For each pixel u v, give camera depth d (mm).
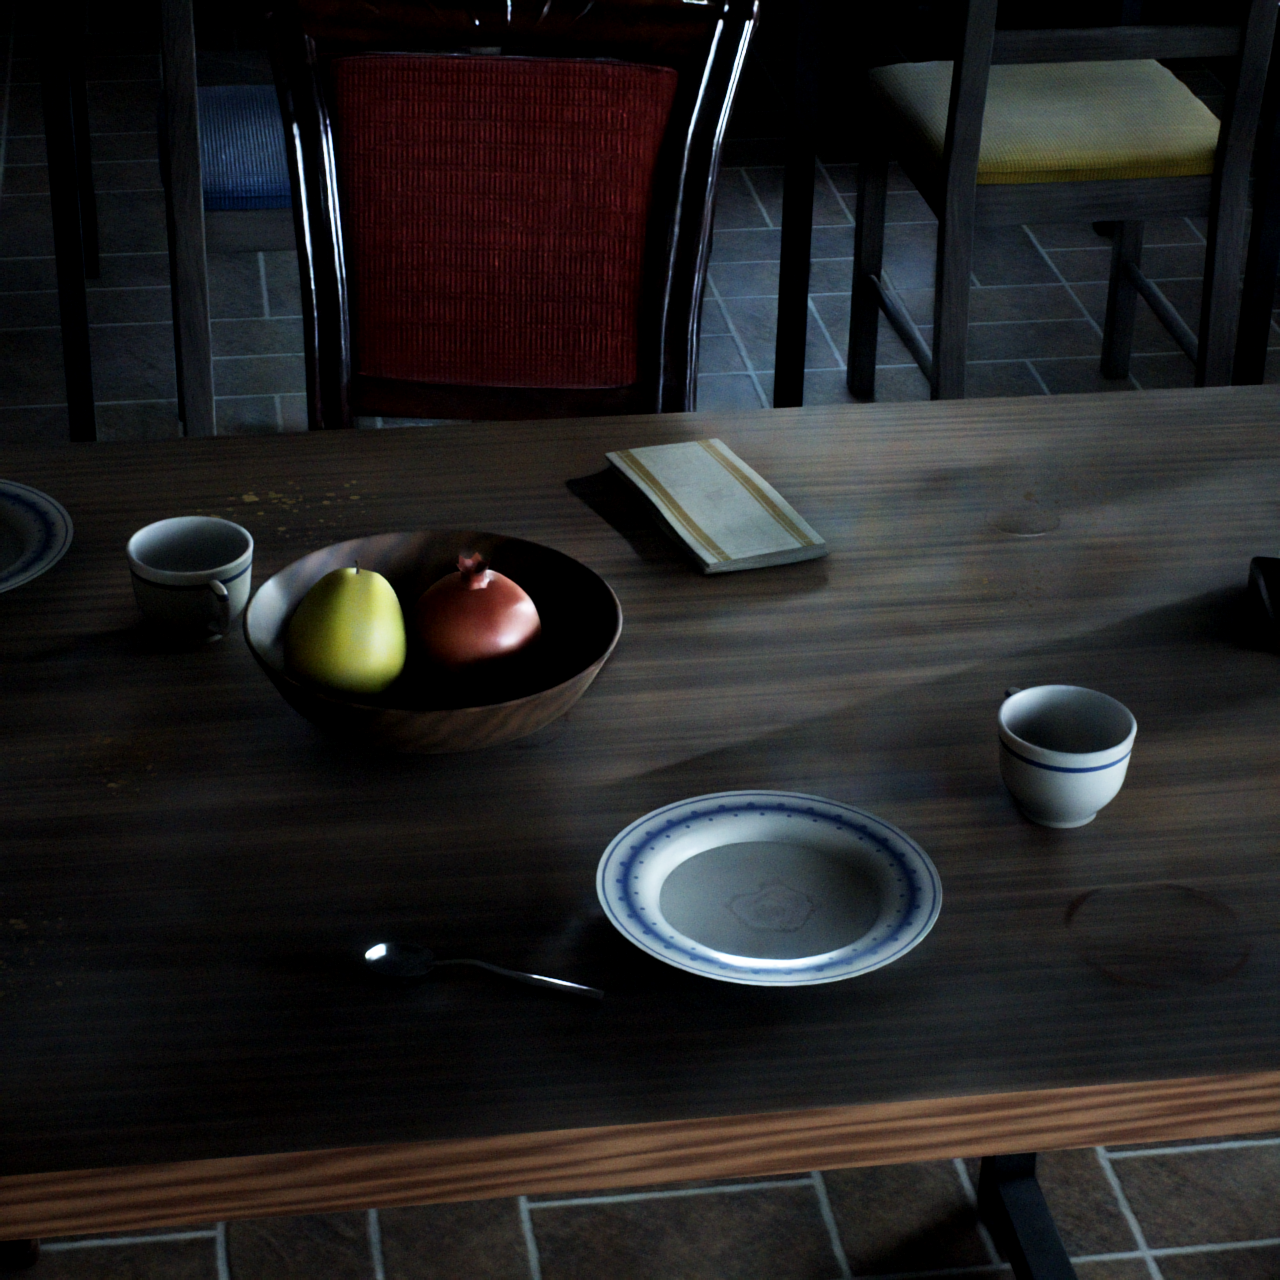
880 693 1961
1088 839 1815
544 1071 1606
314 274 2787
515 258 2784
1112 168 3680
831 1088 1599
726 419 2321
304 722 1915
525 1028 1639
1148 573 2114
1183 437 2309
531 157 2756
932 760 1890
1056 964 1701
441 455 2256
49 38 3629
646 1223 2648
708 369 4237
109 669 1968
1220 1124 1635
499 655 1874
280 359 4237
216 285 4464
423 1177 1567
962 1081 1606
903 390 4189
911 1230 2647
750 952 1692
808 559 2122
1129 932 1730
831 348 4310
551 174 2760
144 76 5272
